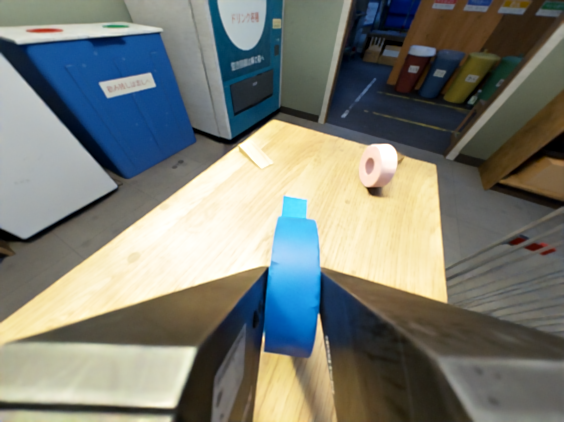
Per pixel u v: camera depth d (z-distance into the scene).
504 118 1.307
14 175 0.789
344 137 1.805
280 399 0.147
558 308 0.842
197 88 1.328
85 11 1.064
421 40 2.595
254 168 0.342
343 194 0.308
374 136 1.847
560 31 1.001
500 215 1.208
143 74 1.093
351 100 2.490
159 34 1.087
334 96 2.564
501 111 1.292
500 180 1.293
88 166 0.989
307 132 0.445
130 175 1.263
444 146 1.777
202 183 0.309
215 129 1.521
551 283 0.918
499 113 1.303
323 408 0.145
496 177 1.307
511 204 1.283
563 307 0.845
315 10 1.419
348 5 1.318
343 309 0.054
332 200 0.297
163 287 0.198
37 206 0.886
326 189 0.314
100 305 0.184
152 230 0.244
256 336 0.065
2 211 0.801
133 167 1.259
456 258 0.985
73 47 0.834
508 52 2.315
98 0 1.089
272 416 0.141
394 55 3.901
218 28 1.053
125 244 0.229
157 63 1.132
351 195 0.307
